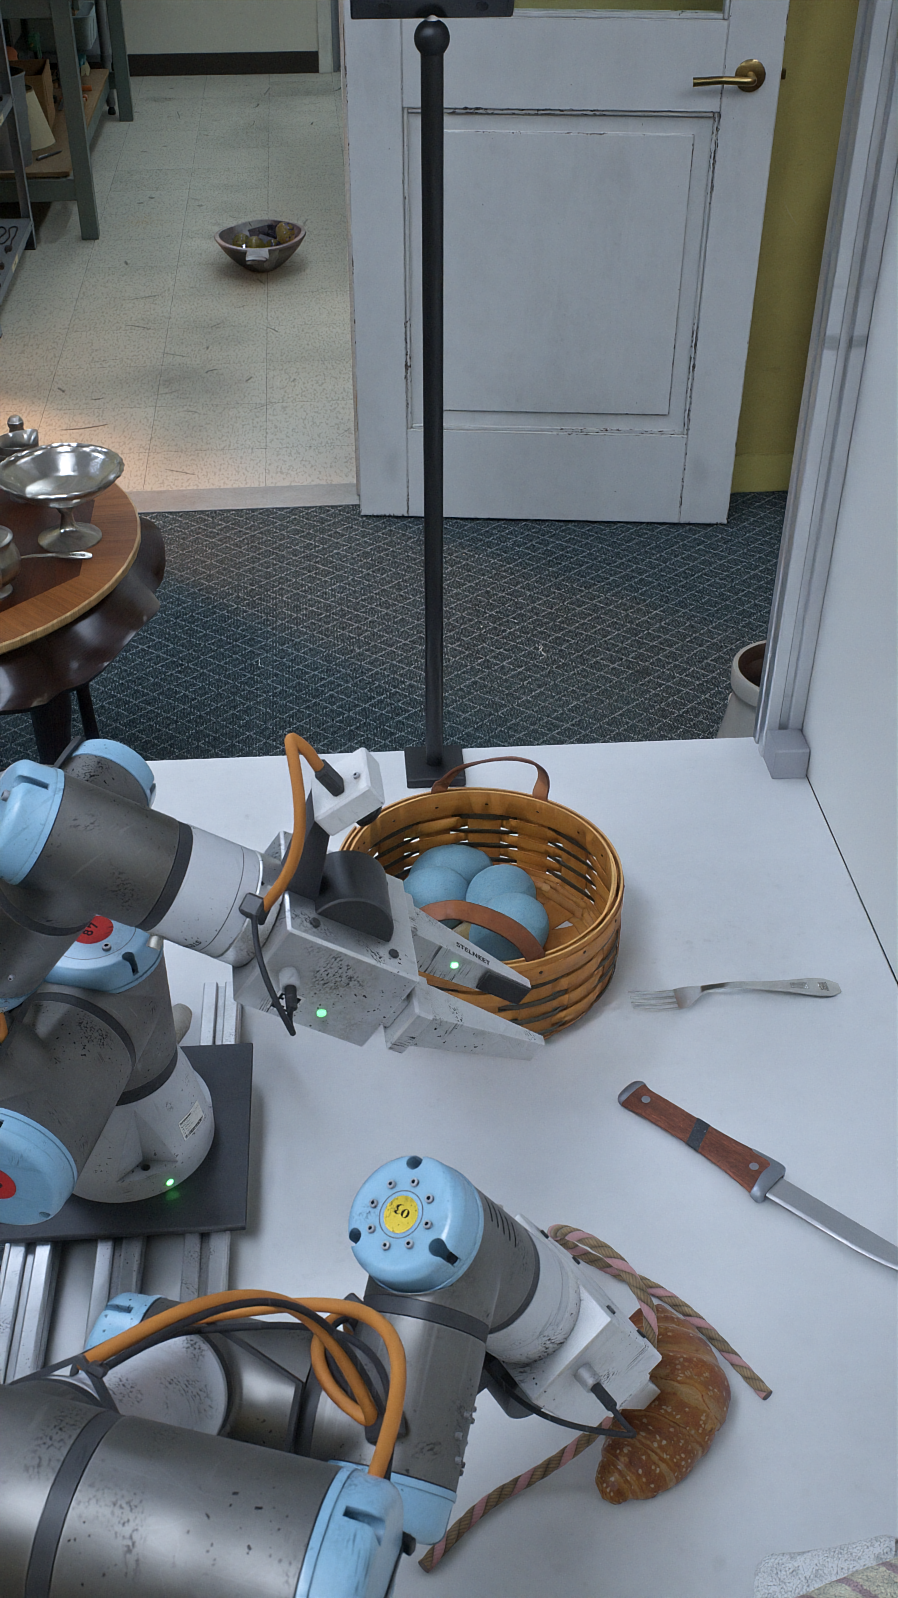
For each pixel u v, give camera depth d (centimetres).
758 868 147.9
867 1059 128.0
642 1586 93.2
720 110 314.5
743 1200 116.4
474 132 320.2
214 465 397.5
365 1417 68.2
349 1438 69.2
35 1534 49.1
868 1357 105.7
